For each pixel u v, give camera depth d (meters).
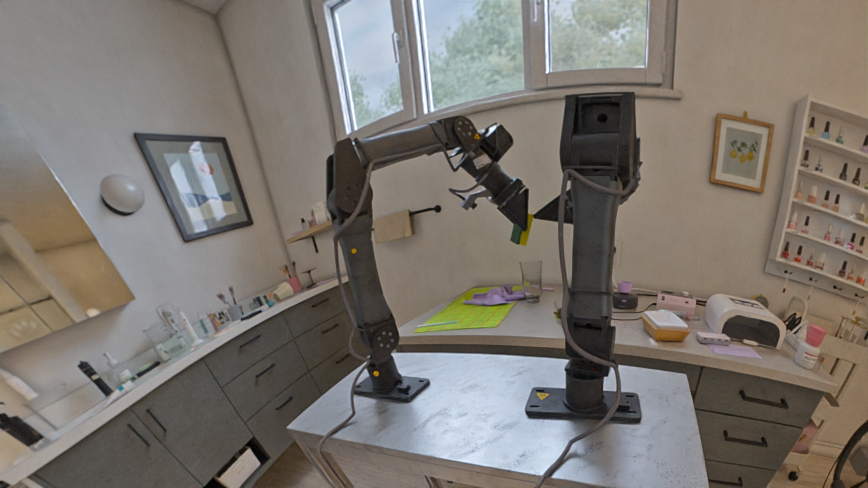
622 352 0.691
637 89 0.553
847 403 1.168
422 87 0.624
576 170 0.259
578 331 0.390
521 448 0.410
